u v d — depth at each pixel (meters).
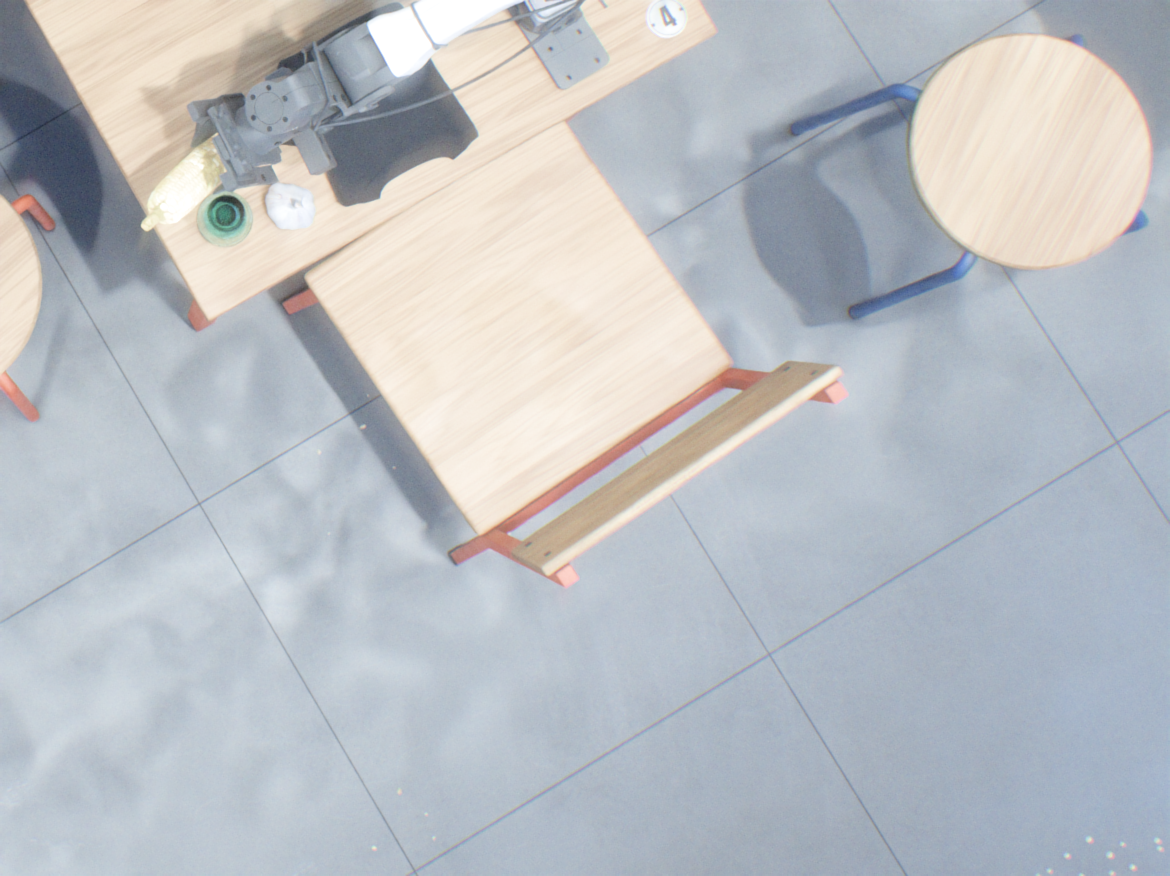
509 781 3.438
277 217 2.782
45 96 3.594
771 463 3.502
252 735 3.451
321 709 3.456
